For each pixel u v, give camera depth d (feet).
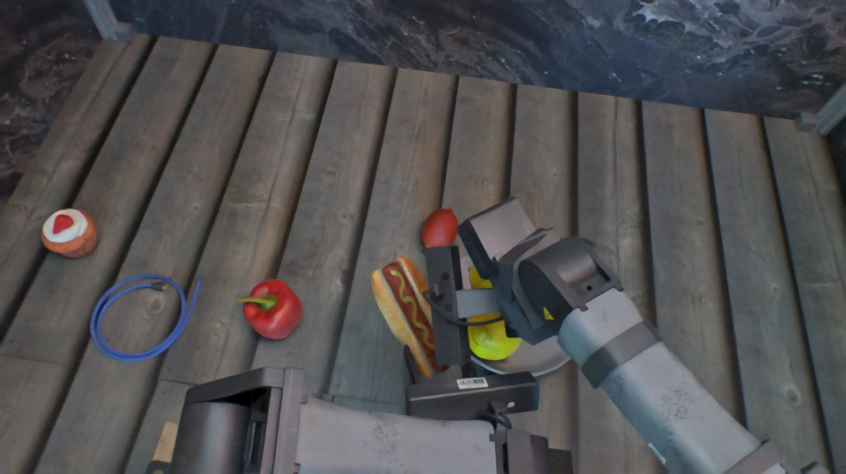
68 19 3.617
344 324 3.064
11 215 3.285
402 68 3.988
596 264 1.665
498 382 1.875
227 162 3.534
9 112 3.243
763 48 3.489
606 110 3.891
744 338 3.136
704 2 3.287
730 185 3.635
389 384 2.921
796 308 3.239
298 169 3.535
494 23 3.586
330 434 1.439
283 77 3.895
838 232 3.502
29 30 3.307
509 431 1.669
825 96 3.729
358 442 1.470
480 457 1.602
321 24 3.763
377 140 3.673
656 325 3.148
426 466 1.528
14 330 2.962
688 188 3.608
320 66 3.960
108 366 2.896
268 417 1.382
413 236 3.345
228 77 3.871
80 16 3.725
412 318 2.396
